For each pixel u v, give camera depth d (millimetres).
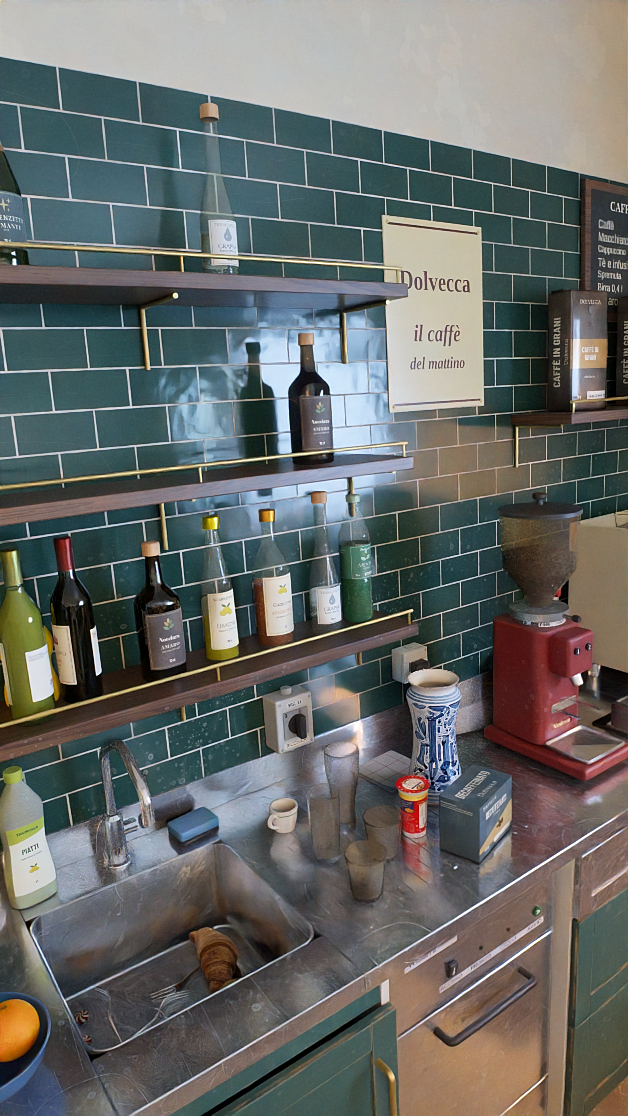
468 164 1827
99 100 1296
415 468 1868
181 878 1483
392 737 1941
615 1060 1710
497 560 2103
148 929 1454
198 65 1401
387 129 1681
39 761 1409
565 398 1987
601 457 2327
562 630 1722
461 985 1368
